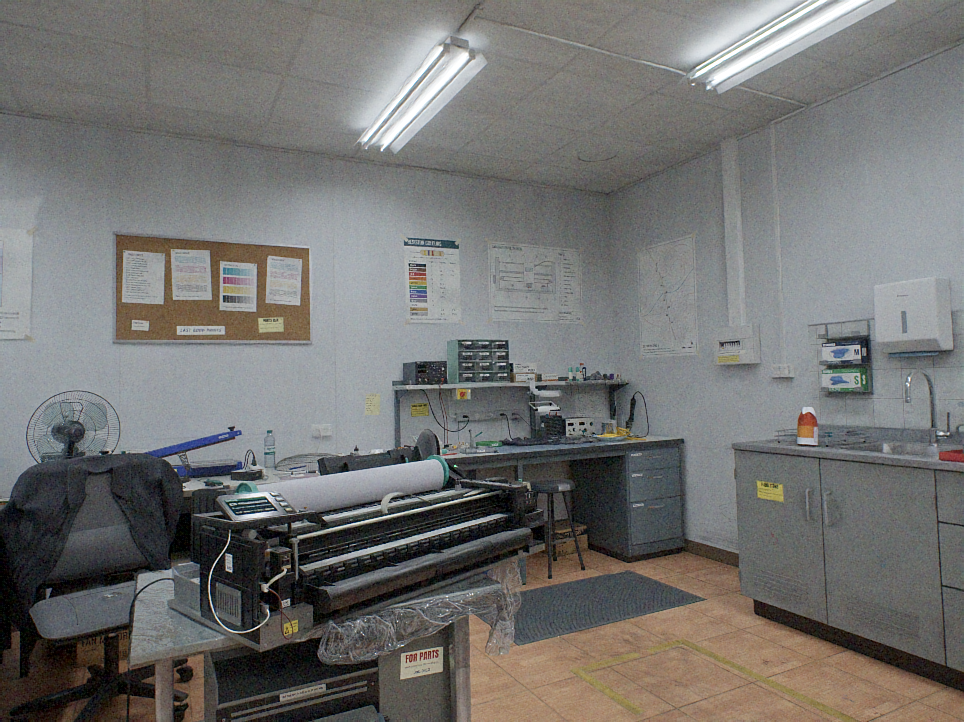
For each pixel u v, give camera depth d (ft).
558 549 14.597
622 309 16.755
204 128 12.228
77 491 8.492
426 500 5.663
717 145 13.814
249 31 8.945
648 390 15.876
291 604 4.360
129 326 11.883
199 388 12.404
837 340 11.438
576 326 16.547
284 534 4.434
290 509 4.436
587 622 10.589
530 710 7.825
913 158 10.308
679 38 9.432
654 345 15.661
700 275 14.349
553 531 14.151
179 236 12.339
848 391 10.992
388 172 14.419
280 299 13.148
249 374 12.836
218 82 10.409
